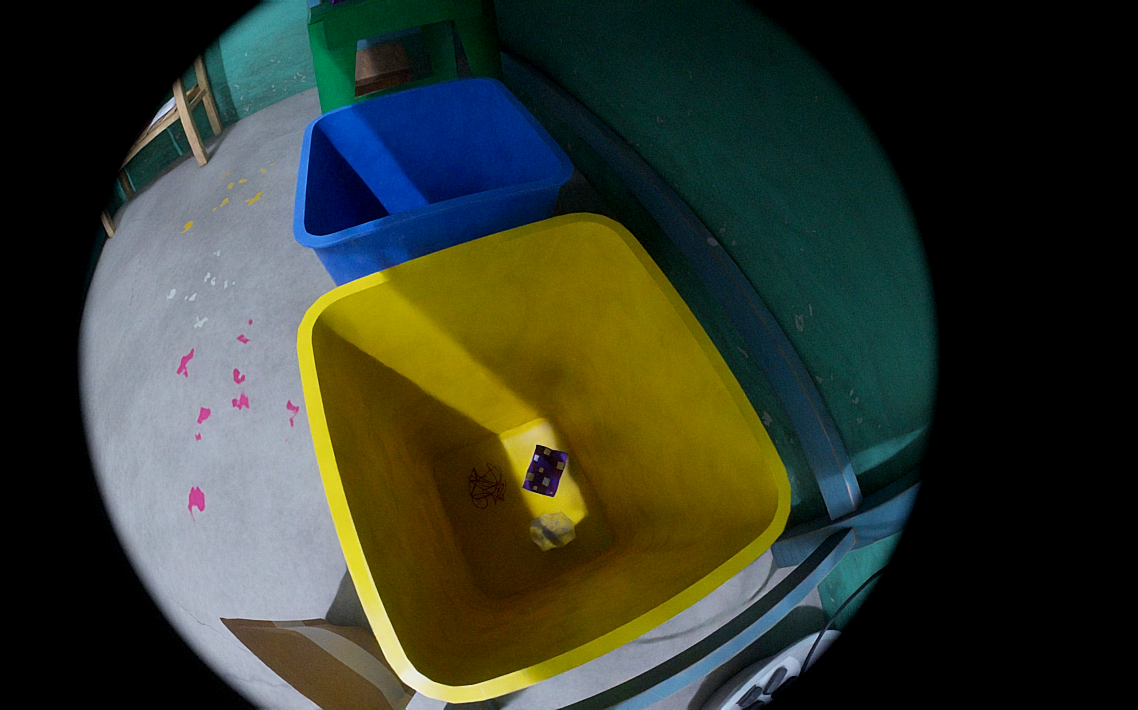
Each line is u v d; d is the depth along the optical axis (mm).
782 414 469
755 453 208
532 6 654
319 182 373
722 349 572
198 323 635
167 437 518
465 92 436
